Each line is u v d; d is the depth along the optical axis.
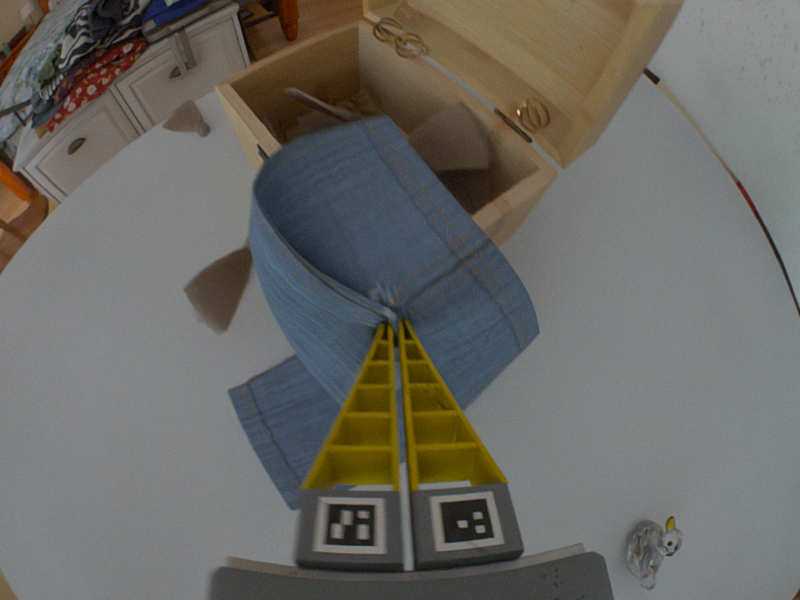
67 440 0.195
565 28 0.139
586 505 0.214
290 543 0.197
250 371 0.230
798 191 0.229
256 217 0.153
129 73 0.793
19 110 0.674
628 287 0.266
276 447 0.214
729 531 0.197
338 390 0.185
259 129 0.188
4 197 1.111
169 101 1.031
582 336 0.251
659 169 0.313
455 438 0.121
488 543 0.073
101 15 0.520
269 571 0.068
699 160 0.331
